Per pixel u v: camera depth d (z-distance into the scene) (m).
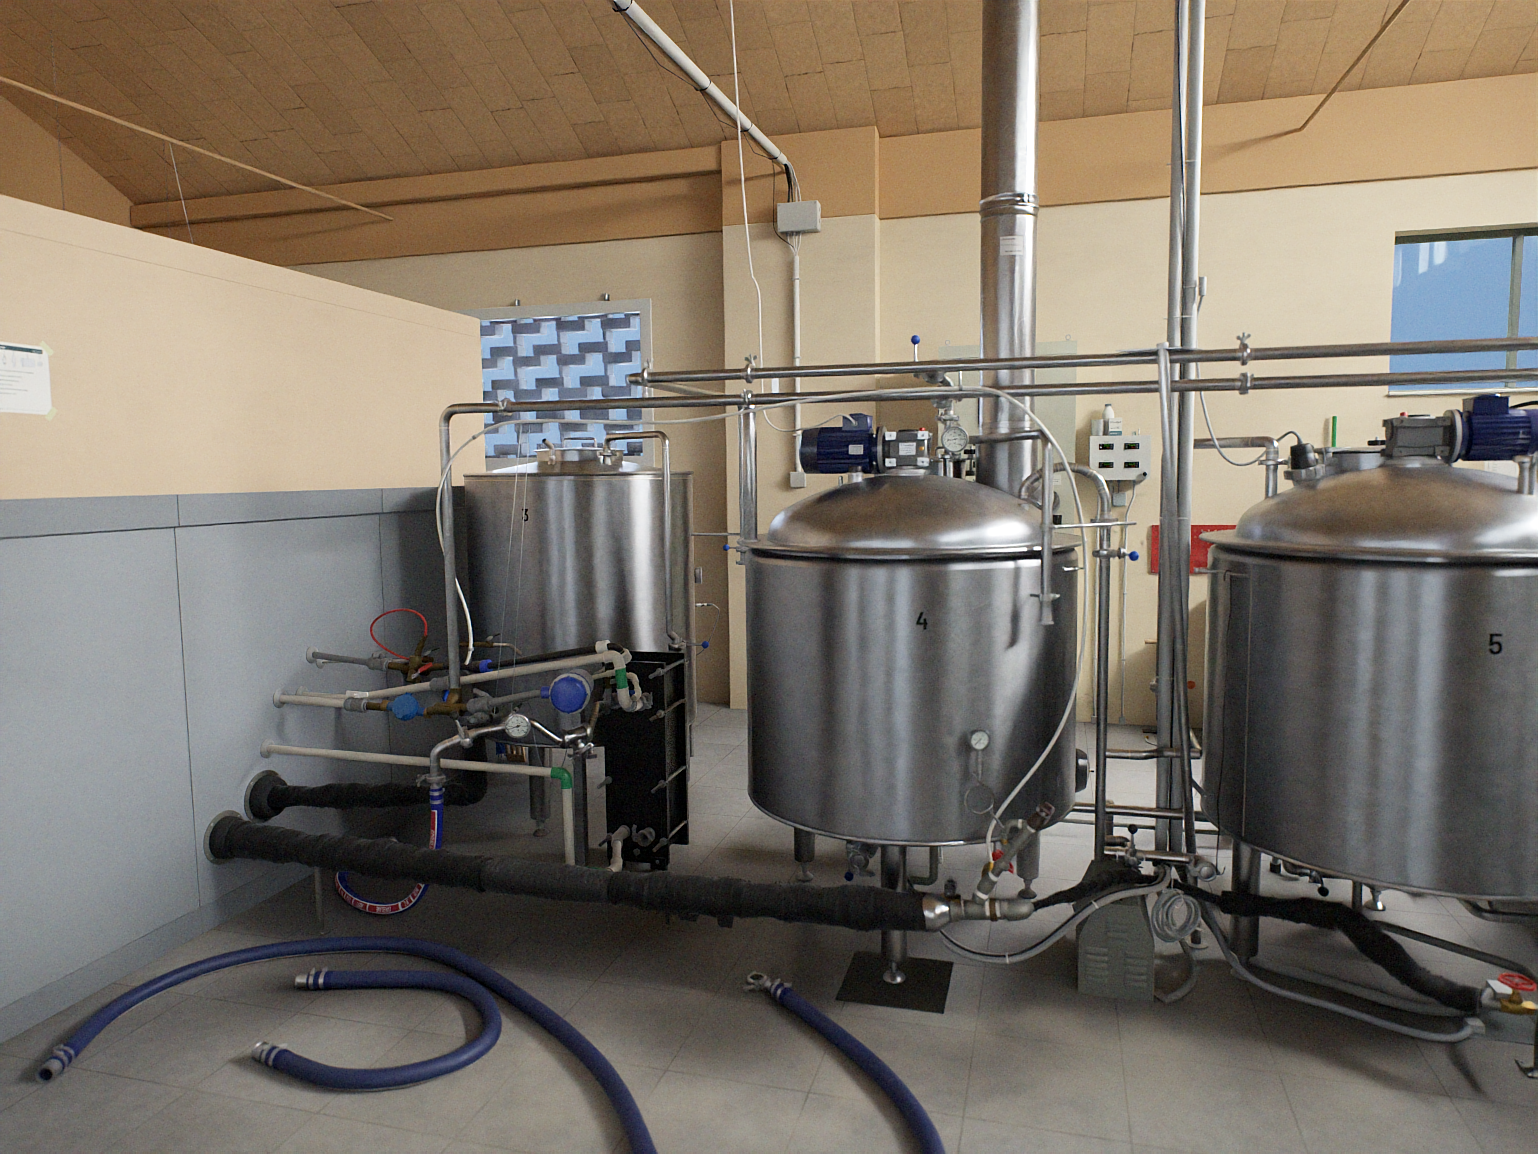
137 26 6.253
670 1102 2.625
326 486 4.216
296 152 7.247
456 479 5.130
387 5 5.913
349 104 6.742
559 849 4.403
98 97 6.921
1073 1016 3.014
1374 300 5.853
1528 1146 2.417
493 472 4.567
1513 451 3.013
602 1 5.742
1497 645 2.614
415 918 3.733
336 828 4.304
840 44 5.866
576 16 5.862
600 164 6.891
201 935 3.615
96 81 6.770
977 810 3.111
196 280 3.566
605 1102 2.628
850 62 5.981
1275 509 3.098
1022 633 3.118
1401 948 2.777
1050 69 5.874
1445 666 2.654
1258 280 6.005
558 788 5.258
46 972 3.067
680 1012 3.062
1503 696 2.623
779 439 6.713
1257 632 3.007
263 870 3.908
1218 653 3.212
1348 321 5.899
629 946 3.493
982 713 3.086
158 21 6.197
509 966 3.361
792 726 3.257
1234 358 2.975
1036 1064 2.773
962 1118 2.546
